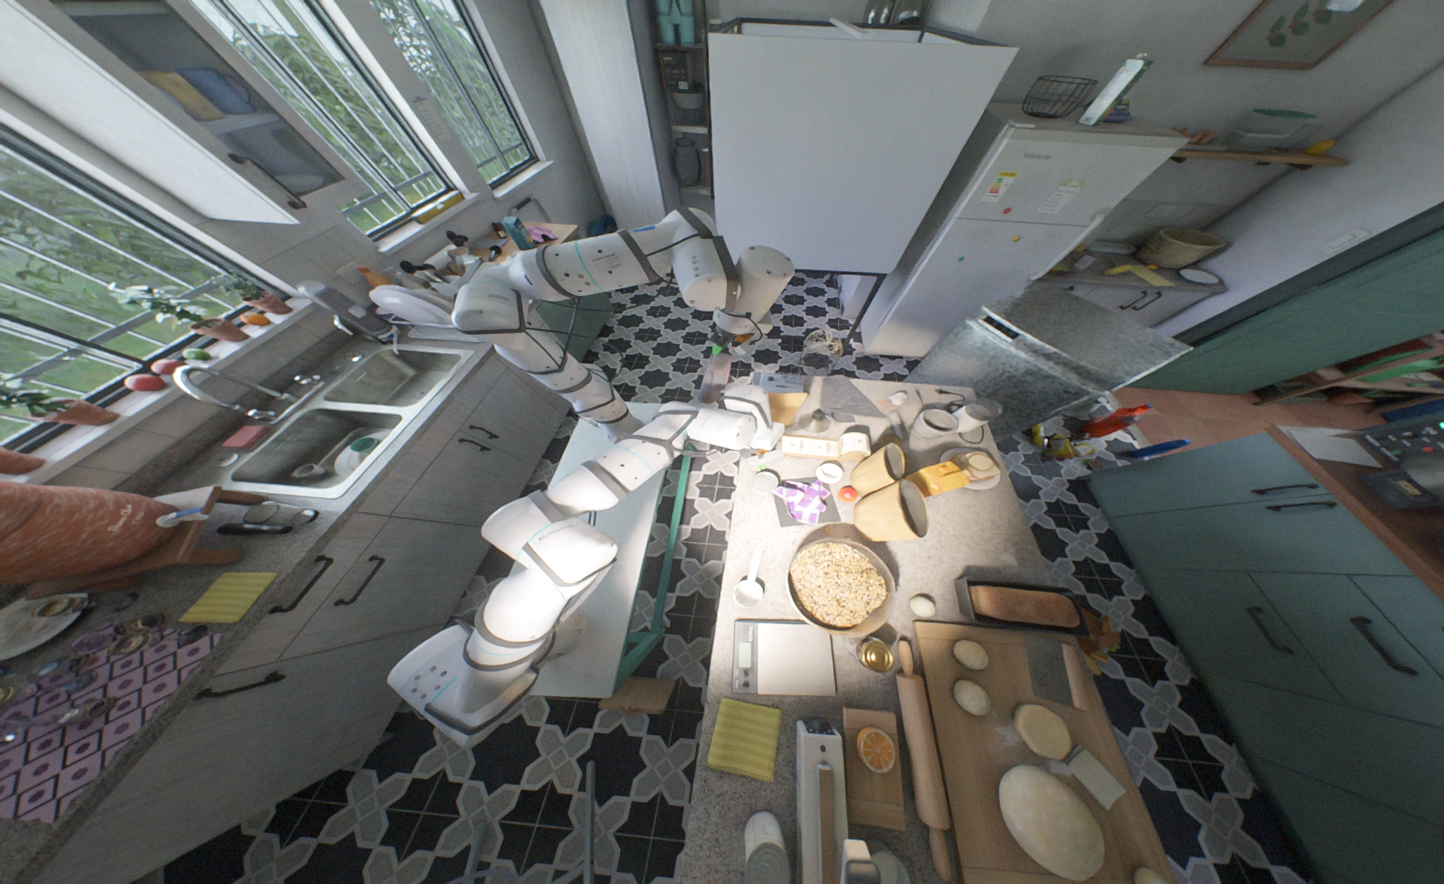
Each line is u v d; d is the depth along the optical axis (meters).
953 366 1.792
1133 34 1.323
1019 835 0.577
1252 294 1.761
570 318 2.190
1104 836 0.602
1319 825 1.070
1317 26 1.260
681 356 2.588
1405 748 0.956
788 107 1.201
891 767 0.628
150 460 0.960
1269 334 1.902
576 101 2.091
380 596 1.116
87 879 0.643
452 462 1.321
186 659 0.732
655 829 1.133
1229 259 1.868
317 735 0.991
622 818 1.146
